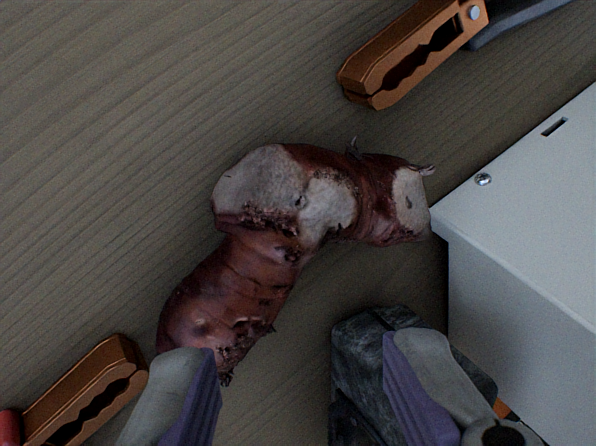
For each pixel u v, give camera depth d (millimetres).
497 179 235
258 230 152
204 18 135
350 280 233
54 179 134
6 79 114
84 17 117
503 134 244
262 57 151
